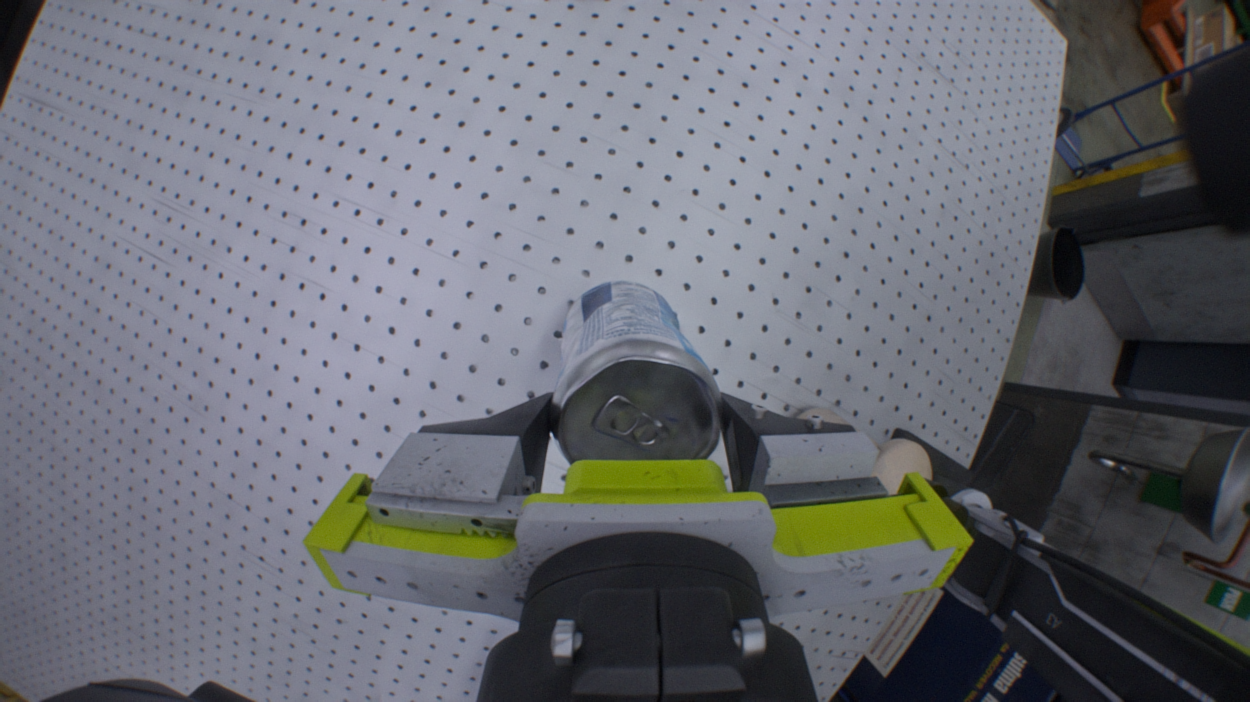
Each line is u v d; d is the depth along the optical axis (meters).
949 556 0.085
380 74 0.269
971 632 0.694
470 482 0.102
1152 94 1.389
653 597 0.052
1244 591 0.407
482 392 0.311
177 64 0.237
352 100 0.270
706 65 0.297
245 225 0.271
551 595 0.070
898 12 0.305
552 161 0.296
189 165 0.254
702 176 0.309
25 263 0.233
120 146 0.238
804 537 0.095
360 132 0.275
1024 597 0.175
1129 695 0.093
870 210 0.326
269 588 0.308
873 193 0.325
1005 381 1.410
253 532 0.301
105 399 0.266
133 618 0.292
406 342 0.300
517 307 0.306
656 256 0.312
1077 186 1.213
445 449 0.114
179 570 0.294
